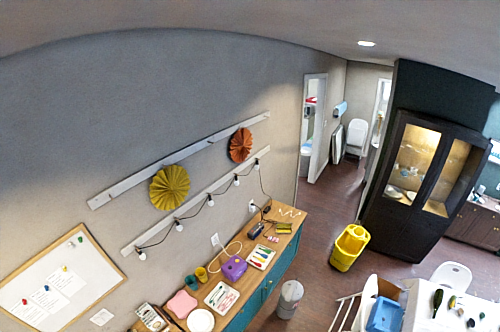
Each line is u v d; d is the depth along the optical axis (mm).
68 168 501
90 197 598
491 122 1433
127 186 725
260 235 1667
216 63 954
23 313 302
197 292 1194
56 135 437
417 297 1057
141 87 666
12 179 319
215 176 1241
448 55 650
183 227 1110
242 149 1347
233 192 1471
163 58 698
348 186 3632
